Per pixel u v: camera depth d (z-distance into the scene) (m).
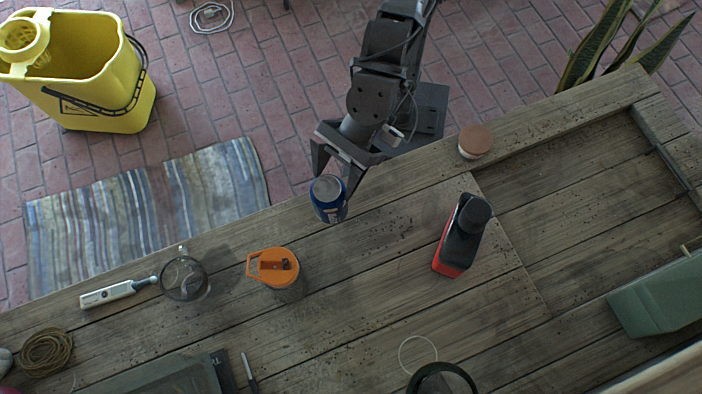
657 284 0.770
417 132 1.154
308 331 0.887
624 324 0.864
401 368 0.858
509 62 2.158
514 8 2.274
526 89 2.102
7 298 1.816
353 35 2.240
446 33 2.227
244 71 2.180
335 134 0.726
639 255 0.953
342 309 0.901
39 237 1.894
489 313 0.890
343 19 2.274
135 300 0.917
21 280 1.839
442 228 0.955
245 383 0.856
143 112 2.025
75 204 1.944
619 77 1.077
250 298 0.913
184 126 2.078
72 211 1.934
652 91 1.061
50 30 1.886
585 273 0.943
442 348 0.869
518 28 2.229
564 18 2.247
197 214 1.917
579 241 0.967
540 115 1.045
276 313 0.901
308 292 0.914
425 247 0.941
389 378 0.853
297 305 0.906
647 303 0.778
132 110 1.940
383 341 0.877
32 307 0.917
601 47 1.473
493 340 0.872
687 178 0.982
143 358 0.876
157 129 2.076
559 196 1.005
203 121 2.084
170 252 0.951
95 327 0.900
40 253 1.869
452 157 1.013
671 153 1.003
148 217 1.918
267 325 0.893
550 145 1.050
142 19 2.311
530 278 0.942
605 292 0.928
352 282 0.919
